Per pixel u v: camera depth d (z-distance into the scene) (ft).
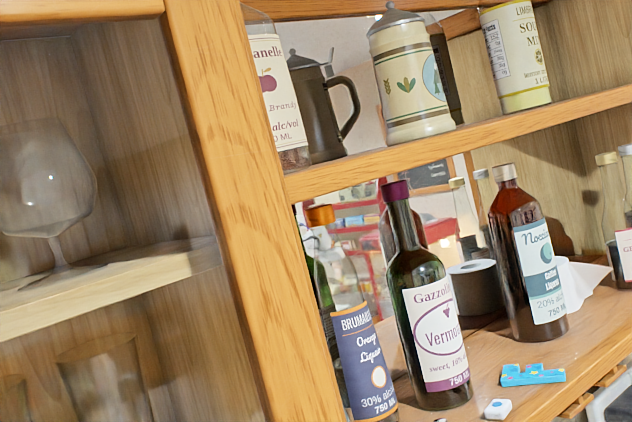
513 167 3.172
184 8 1.440
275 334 1.508
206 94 1.454
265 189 1.530
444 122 2.777
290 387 1.520
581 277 3.593
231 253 1.463
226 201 1.460
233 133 1.489
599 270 3.538
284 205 1.560
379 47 2.784
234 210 1.471
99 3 1.318
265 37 2.289
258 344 1.479
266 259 1.512
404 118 2.773
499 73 3.493
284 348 1.520
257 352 1.481
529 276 3.119
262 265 1.504
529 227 3.105
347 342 2.519
